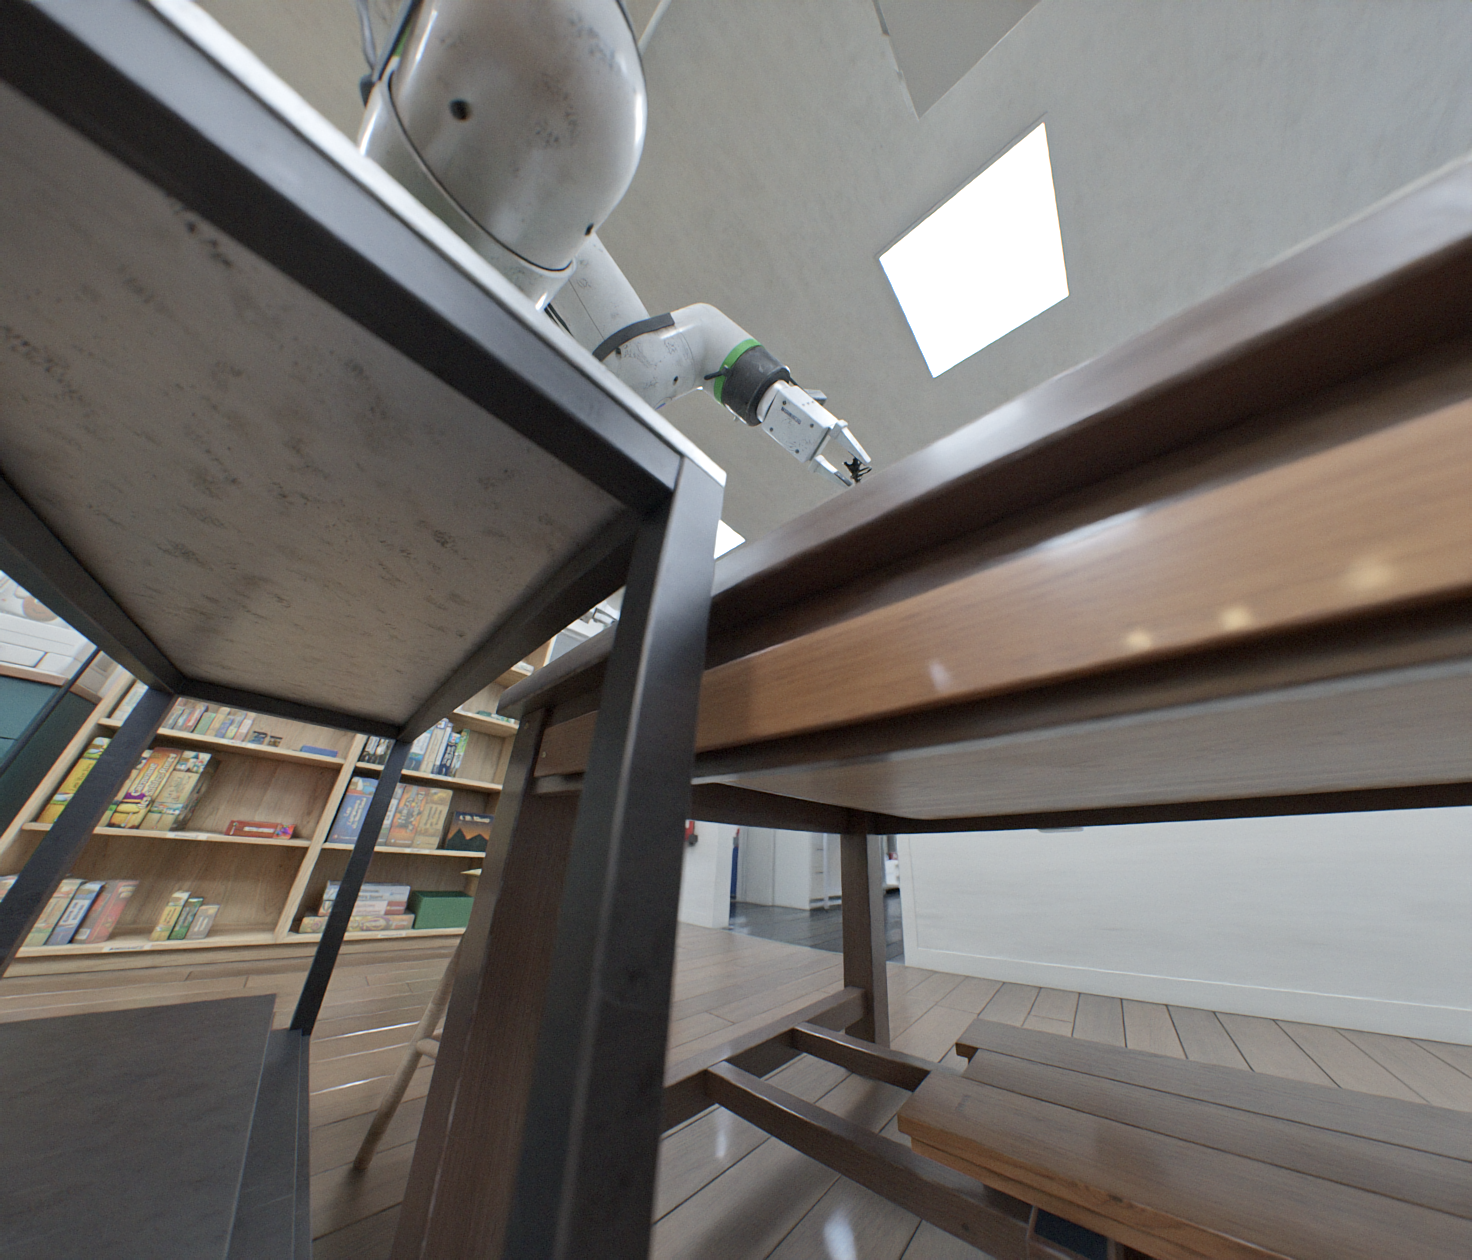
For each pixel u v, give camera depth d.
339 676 0.622
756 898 4.122
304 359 0.187
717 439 2.132
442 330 0.151
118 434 0.221
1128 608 0.141
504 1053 0.393
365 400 0.209
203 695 0.675
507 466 0.253
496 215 0.229
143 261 0.146
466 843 1.971
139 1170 0.259
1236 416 0.149
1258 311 0.127
